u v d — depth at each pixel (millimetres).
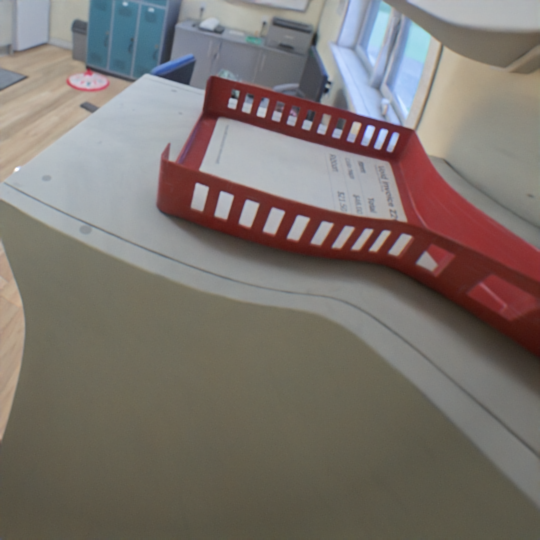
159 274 271
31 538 470
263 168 427
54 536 452
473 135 474
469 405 229
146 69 3706
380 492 254
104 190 355
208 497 338
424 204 355
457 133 503
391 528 257
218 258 296
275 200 293
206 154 435
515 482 217
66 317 366
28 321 414
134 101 556
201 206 346
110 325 334
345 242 288
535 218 413
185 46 3478
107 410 392
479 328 269
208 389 312
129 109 528
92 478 417
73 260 303
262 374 276
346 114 499
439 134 560
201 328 282
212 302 262
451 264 262
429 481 236
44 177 357
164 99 581
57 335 397
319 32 3205
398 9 488
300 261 299
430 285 275
